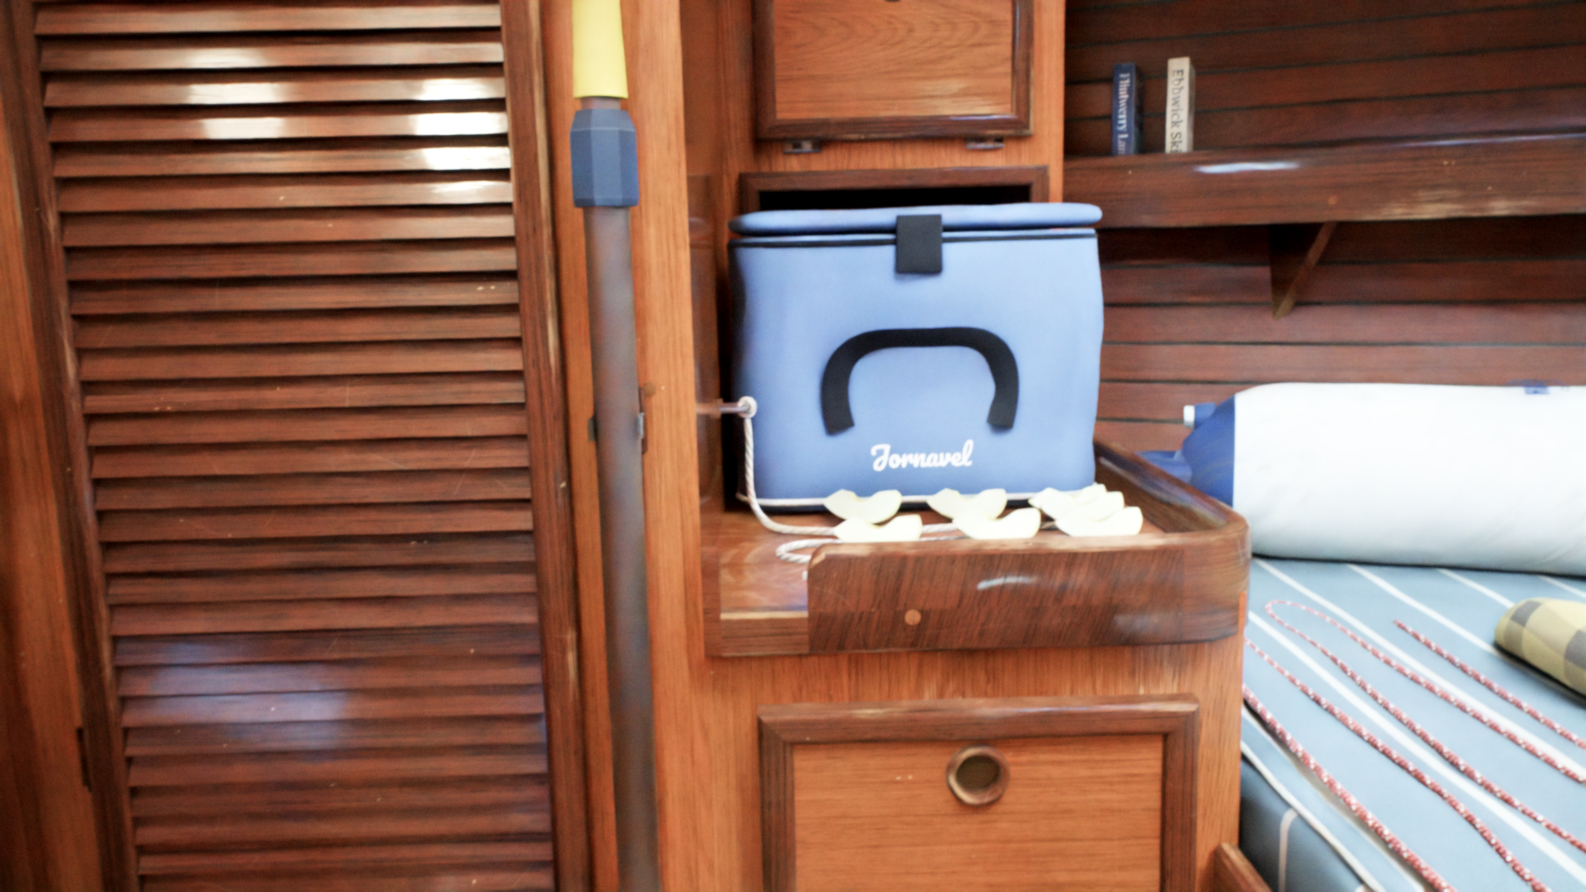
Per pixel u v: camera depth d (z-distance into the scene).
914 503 1.060
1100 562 0.774
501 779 0.804
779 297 1.022
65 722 0.803
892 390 1.041
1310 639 1.020
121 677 0.788
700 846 0.822
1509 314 1.460
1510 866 0.655
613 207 0.712
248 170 0.732
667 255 0.757
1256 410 1.254
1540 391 1.178
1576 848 0.673
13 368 0.765
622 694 0.760
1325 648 1.003
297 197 0.737
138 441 0.759
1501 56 1.492
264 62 0.723
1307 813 0.743
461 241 0.749
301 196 0.737
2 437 0.772
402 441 0.768
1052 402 1.040
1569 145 1.279
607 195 0.705
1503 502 1.153
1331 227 1.412
